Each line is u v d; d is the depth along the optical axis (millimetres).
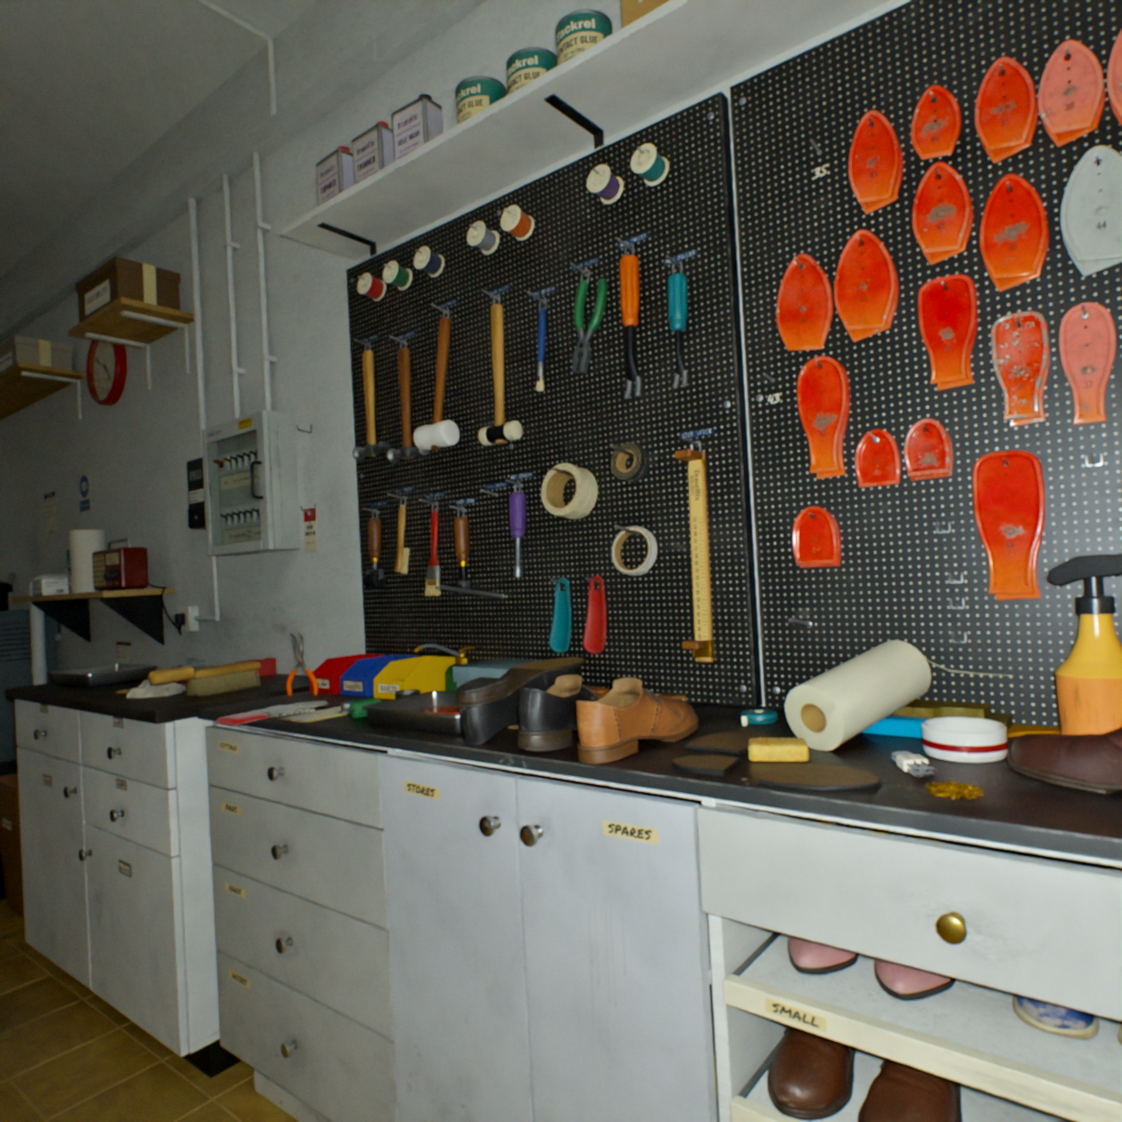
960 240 1108
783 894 853
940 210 1124
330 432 2155
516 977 1108
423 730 1298
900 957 777
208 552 2394
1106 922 669
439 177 1664
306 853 1434
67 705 2002
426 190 1717
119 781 1855
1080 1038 758
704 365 1393
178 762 1717
